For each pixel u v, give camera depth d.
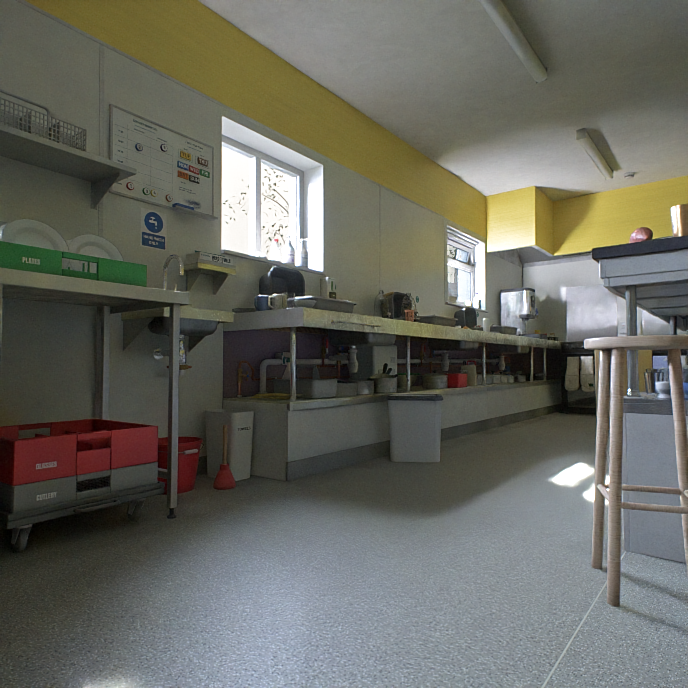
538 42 3.361
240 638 1.147
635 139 4.805
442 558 1.614
